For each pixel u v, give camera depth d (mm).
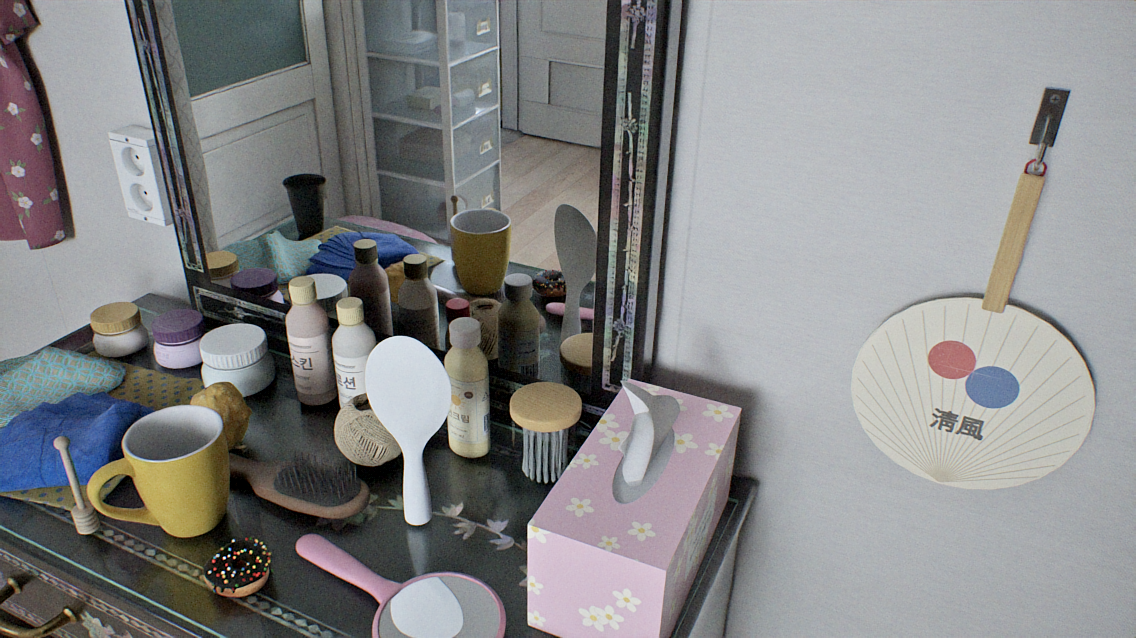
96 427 939
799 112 763
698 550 799
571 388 918
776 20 737
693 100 801
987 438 794
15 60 1160
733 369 911
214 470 819
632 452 744
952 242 754
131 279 1317
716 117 798
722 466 821
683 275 888
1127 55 639
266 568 791
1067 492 809
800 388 886
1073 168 687
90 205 1281
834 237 799
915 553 912
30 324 1509
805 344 861
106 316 1113
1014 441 784
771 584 1020
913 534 903
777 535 983
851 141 754
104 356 1124
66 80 1180
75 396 1012
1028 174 681
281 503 877
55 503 886
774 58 752
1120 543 808
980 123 703
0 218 1286
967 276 761
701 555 824
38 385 1039
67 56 1157
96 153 1221
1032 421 768
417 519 865
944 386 790
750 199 819
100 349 1116
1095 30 641
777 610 1034
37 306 1472
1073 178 691
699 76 788
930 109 715
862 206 775
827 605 996
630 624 711
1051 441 769
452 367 909
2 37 1139
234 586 773
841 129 754
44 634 856
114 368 1075
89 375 1055
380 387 795
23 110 1189
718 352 910
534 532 708
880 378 815
